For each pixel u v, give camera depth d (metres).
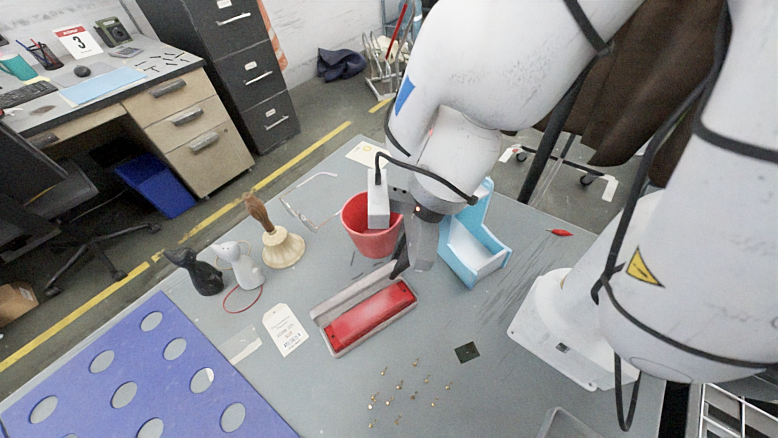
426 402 0.394
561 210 1.702
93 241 1.563
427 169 0.305
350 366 0.426
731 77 0.096
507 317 0.462
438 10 0.204
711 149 0.104
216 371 0.426
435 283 0.505
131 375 0.428
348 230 0.468
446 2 0.201
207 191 1.816
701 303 0.135
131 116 1.372
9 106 1.212
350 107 2.544
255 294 0.507
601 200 1.738
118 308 1.432
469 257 0.520
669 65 0.497
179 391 0.412
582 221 1.645
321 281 0.517
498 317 0.462
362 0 3.022
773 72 0.084
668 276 0.140
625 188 1.791
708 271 0.124
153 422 0.393
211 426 0.384
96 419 0.395
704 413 0.485
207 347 0.449
